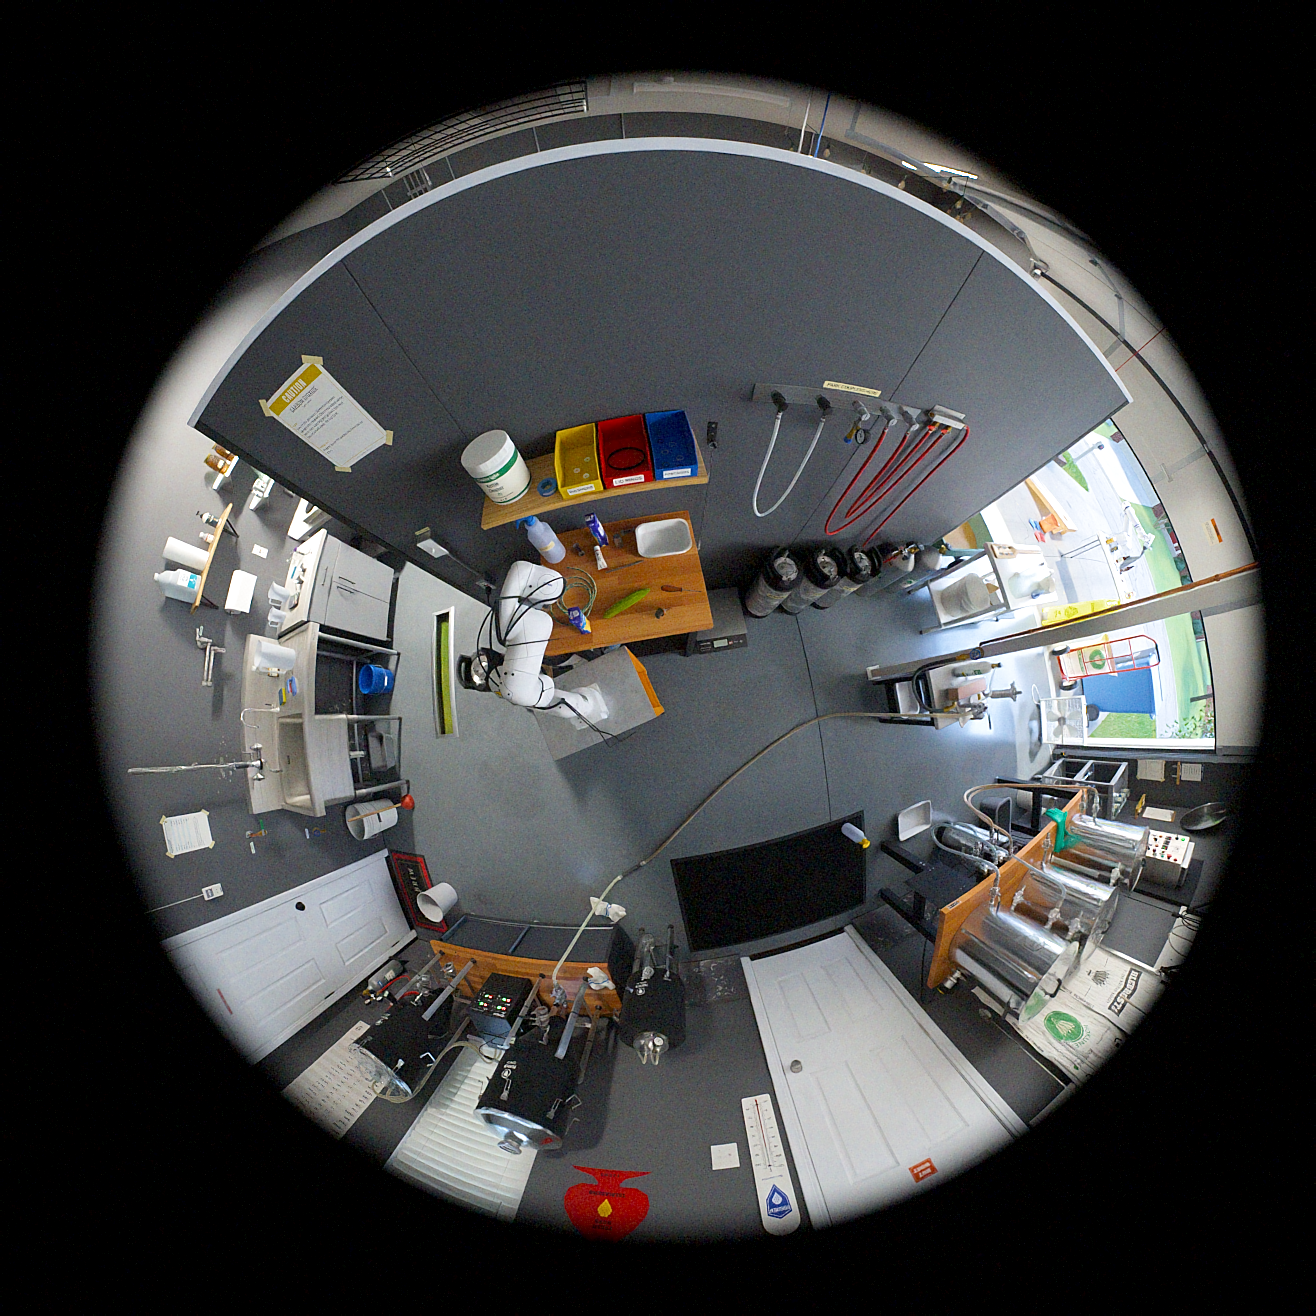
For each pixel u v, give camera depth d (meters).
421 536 0.788
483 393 0.424
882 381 0.483
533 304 0.274
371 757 1.644
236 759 0.594
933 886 0.996
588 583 1.014
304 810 0.826
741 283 0.286
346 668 1.666
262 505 0.751
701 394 0.563
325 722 1.086
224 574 0.570
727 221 0.168
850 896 1.584
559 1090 0.406
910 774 1.741
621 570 1.028
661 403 0.579
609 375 0.475
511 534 0.978
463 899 1.569
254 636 0.814
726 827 1.709
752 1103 0.432
